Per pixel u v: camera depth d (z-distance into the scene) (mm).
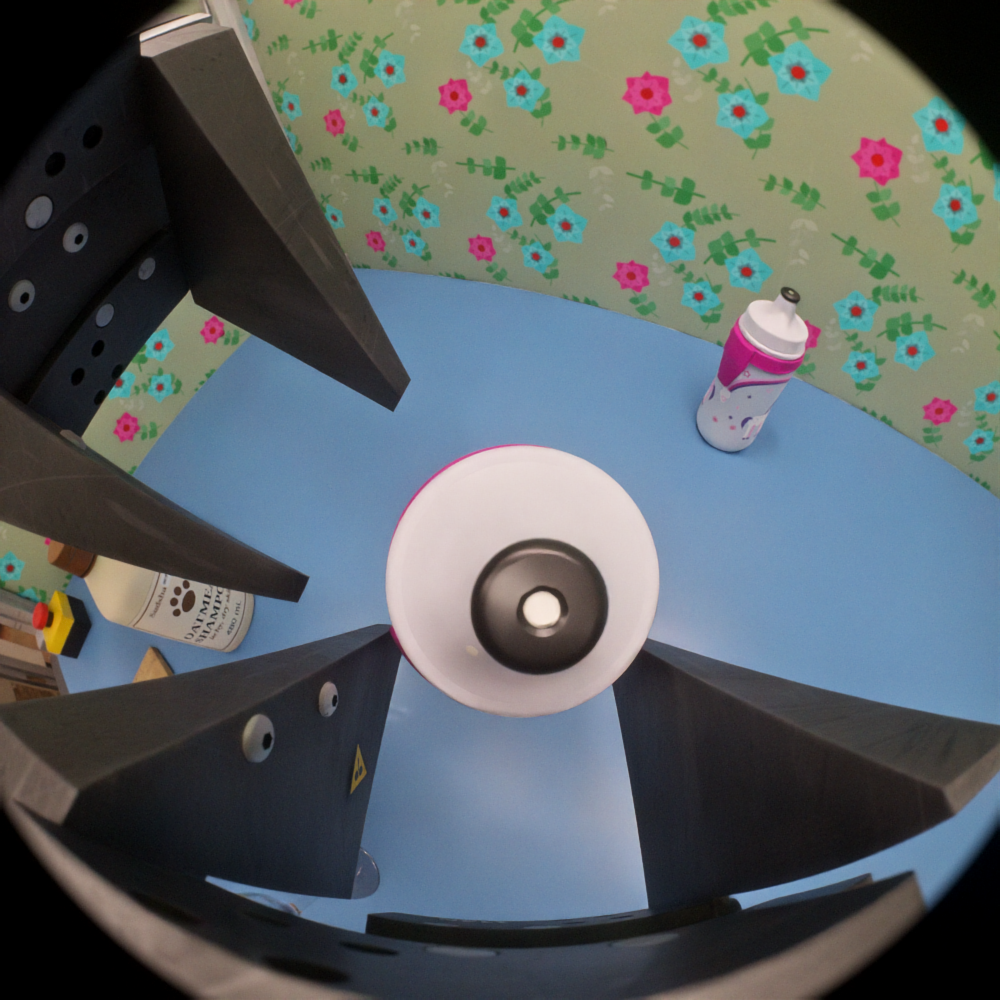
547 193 366
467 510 68
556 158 321
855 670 232
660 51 174
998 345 168
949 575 244
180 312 433
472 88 273
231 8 161
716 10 117
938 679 200
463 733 260
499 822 223
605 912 175
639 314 456
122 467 432
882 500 300
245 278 66
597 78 222
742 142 215
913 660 218
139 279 53
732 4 106
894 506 294
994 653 185
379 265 601
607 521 70
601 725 253
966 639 206
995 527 248
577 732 252
